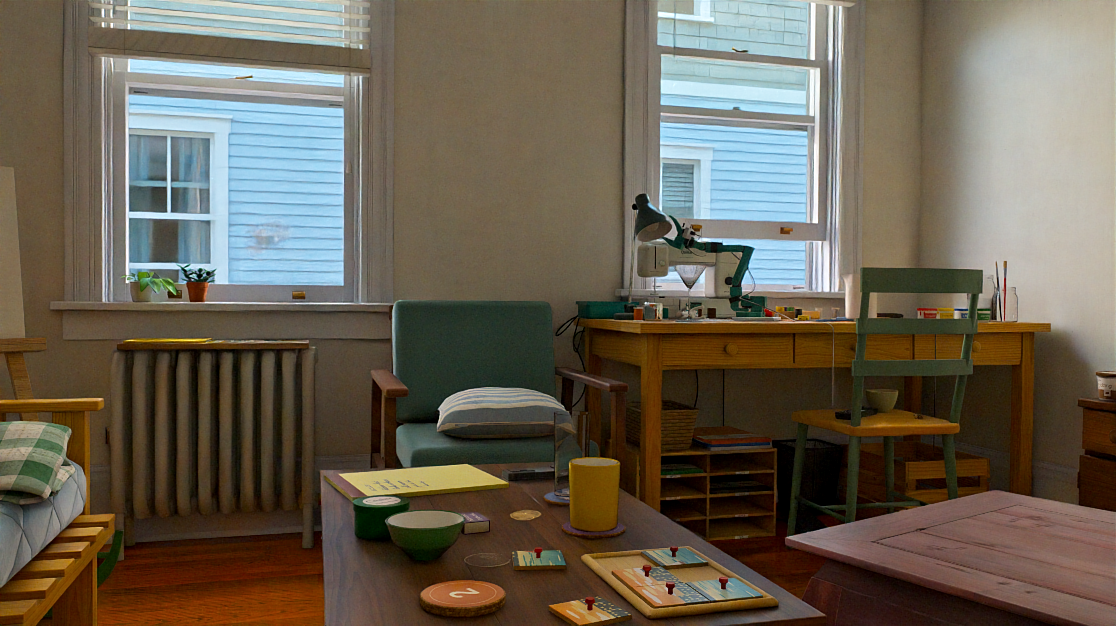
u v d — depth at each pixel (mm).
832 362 2830
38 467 1637
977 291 2548
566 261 3296
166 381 2705
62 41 2818
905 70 3683
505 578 1120
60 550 1757
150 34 2816
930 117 3654
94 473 2860
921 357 2923
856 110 3602
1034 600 1117
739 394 3505
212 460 2832
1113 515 1567
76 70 2815
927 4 3674
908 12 3680
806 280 3742
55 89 2816
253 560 2699
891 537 1409
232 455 2771
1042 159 3092
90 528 1924
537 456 2423
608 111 3328
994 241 3309
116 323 2864
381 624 955
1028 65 3153
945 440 2631
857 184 3611
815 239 3635
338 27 3002
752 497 3174
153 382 2854
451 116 3166
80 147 2823
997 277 3052
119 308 2818
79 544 1800
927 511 1586
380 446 2854
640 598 1037
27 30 2791
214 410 2906
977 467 3140
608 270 3342
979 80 3385
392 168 3091
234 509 2837
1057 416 3027
